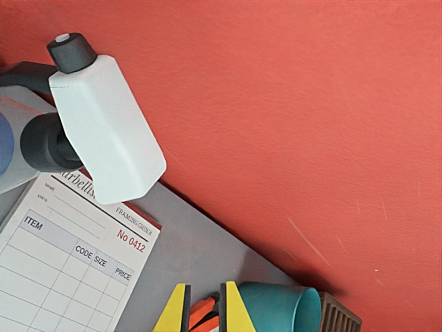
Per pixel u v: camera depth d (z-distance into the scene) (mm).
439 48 270
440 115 325
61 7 297
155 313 489
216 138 410
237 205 541
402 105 323
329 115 349
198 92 353
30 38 331
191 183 508
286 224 567
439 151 365
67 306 393
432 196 434
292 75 315
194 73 333
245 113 367
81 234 407
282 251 665
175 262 517
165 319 152
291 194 487
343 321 749
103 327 424
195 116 384
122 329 450
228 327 153
